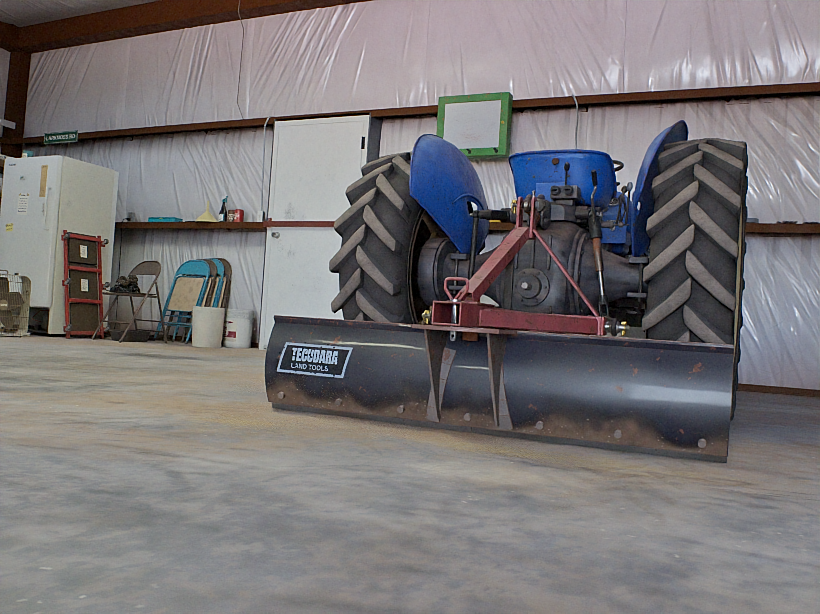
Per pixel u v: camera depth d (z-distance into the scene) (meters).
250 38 7.459
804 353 5.238
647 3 5.813
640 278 3.249
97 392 2.804
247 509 1.286
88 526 1.118
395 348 2.468
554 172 3.496
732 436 2.702
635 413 2.134
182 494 1.357
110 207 7.206
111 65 8.273
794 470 2.029
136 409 2.422
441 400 2.376
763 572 1.098
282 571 0.985
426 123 6.592
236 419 2.356
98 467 1.527
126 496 1.313
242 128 7.480
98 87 8.341
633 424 2.141
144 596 0.863
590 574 1.051
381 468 1.727
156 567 0.964
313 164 6.822
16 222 6.811
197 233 7.639
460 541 1.178
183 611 0.828
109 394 2.769
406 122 6.688
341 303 3.358
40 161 6.711
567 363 2.233
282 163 6.969
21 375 3.214
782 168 5.344
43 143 8.734
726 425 2.037
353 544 1.127
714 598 0.976
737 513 1.477
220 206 7.509
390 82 6.755
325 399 2.569
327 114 6.785
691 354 2.116
